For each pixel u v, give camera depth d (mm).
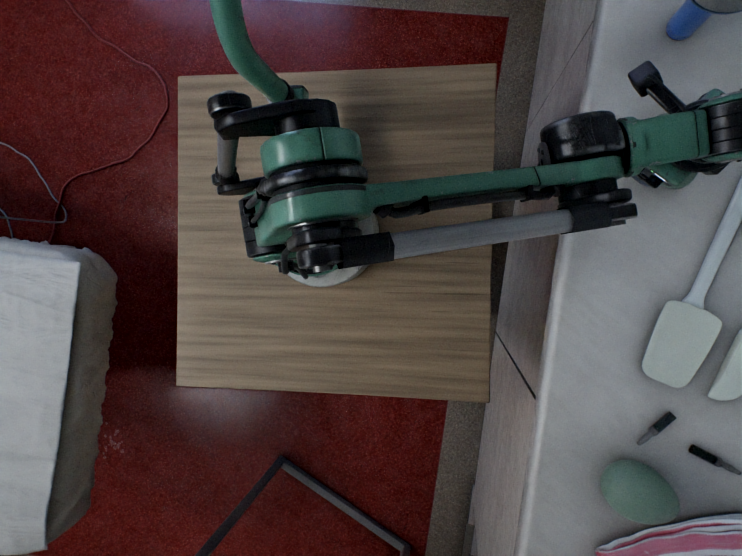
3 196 1830
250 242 480
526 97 1550
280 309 718
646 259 572
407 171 687
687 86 563
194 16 1708
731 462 563
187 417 1738
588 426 585
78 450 1087
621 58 572
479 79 671
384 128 691
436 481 1613
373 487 1644
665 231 568
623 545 566
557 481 591
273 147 289
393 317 694
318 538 1675
